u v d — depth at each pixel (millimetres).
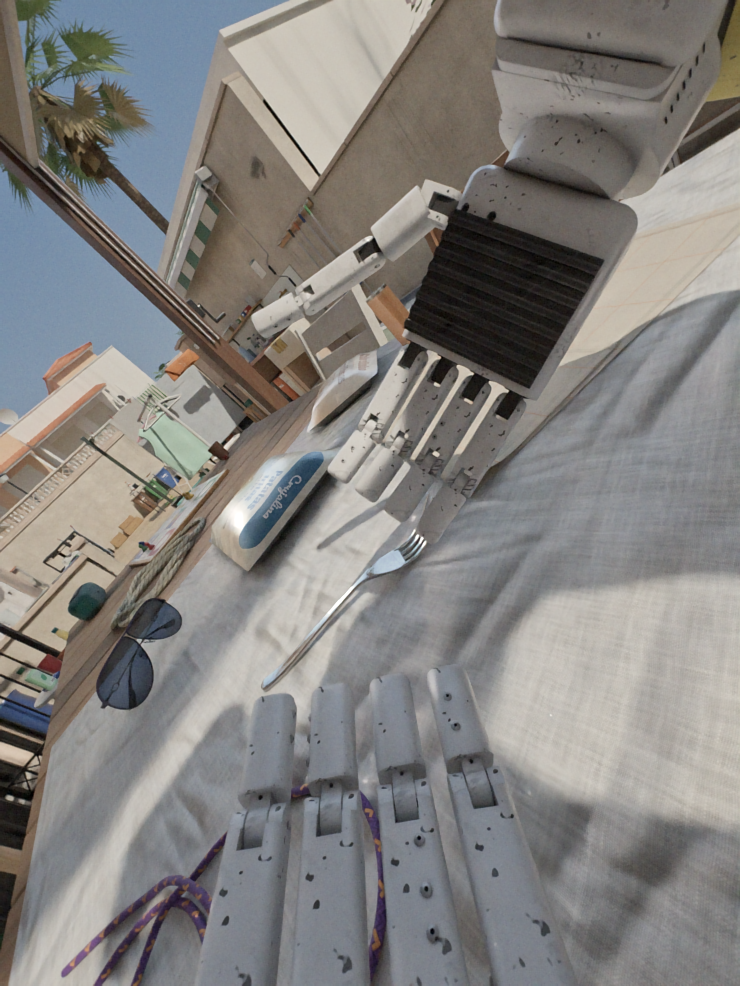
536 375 180
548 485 242
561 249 167
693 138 2058
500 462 288
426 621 235
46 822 410
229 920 86
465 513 278
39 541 9832
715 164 371
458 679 130
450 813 158
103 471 10723
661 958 102
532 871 87
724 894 102
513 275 176
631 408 237
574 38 123
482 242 180
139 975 203
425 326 200
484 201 179
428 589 253
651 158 150
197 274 5444
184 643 481
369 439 220
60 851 350
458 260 185
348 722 123
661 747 129
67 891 302
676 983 98
